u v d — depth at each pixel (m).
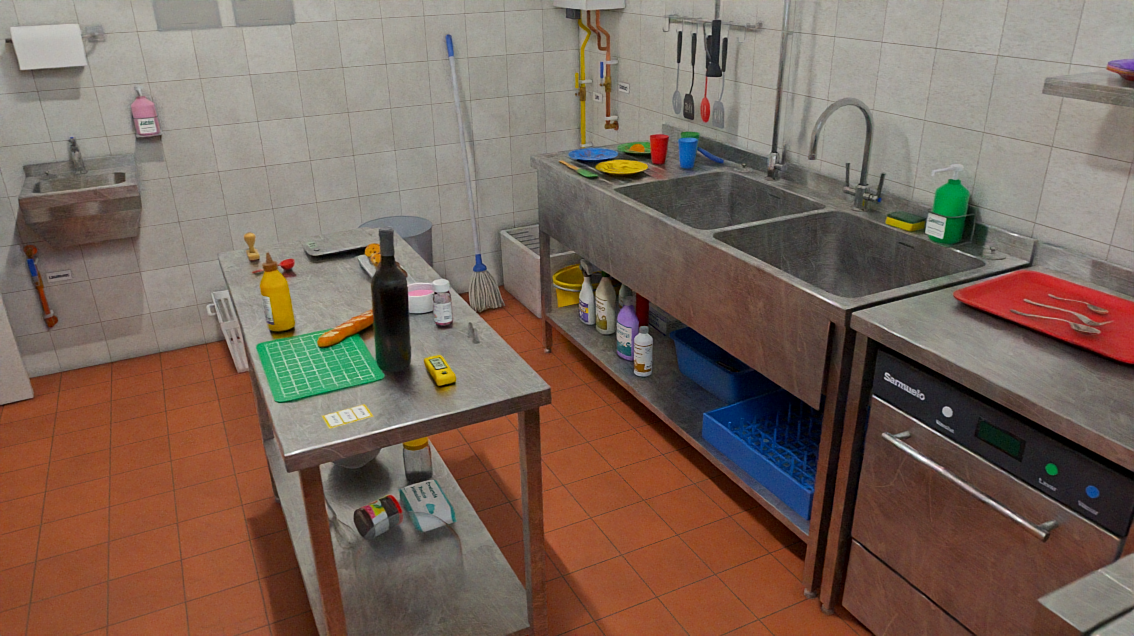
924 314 1.890
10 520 2.717
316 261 2.351
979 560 1.769
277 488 2.427
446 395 1.633
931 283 2.060
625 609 2.299
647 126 3.772
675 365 3.190
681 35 3.298
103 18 3.274
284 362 1.771
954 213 2.269
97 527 2.675
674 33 3.439
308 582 2.063
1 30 3.145
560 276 3.968
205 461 3.009
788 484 2.358
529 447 1.703
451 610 1.966
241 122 3.635
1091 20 1.932
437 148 4.073
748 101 3.099
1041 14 2.035
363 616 1.954
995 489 1.695
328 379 1.697
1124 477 1.446
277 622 2.281
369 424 1.539
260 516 2.710
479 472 2.912
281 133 3.725
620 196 2.824
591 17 4.034
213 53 3.490
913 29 2.379
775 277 2.134
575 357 3.709
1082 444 1.460
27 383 3.422
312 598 2.012
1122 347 1.714
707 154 3.282
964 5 2.218
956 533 1.812
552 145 4.343
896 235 2.454
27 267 3.472
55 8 3.194
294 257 2.385
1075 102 2.003
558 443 3.072
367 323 1.917
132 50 3.357
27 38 3.079
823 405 2.825
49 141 3.344
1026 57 2.092
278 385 1.678
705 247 2.393
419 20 3.813
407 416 1.563
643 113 3.780
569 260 4.032
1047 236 2.136
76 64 3.173
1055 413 1.495
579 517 2.673
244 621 2.287
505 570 2.089
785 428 2.737
